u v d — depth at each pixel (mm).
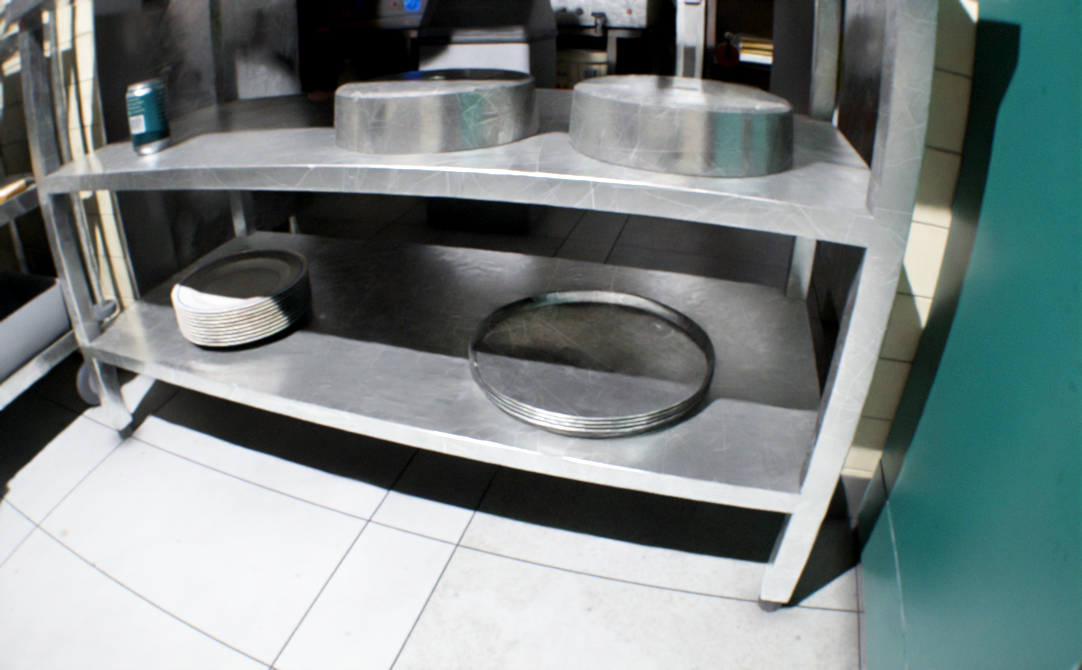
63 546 819
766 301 1084
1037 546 348
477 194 605
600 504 985
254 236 1391
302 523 934
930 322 704
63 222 858
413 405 826
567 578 857
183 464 1036
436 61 1762
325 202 2331
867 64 1011
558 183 576
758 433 769
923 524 611
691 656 732
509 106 672
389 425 796
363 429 815
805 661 704
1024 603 342
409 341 968
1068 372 351
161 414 1164
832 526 914
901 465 737
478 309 1056
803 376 878
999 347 489
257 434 1124
